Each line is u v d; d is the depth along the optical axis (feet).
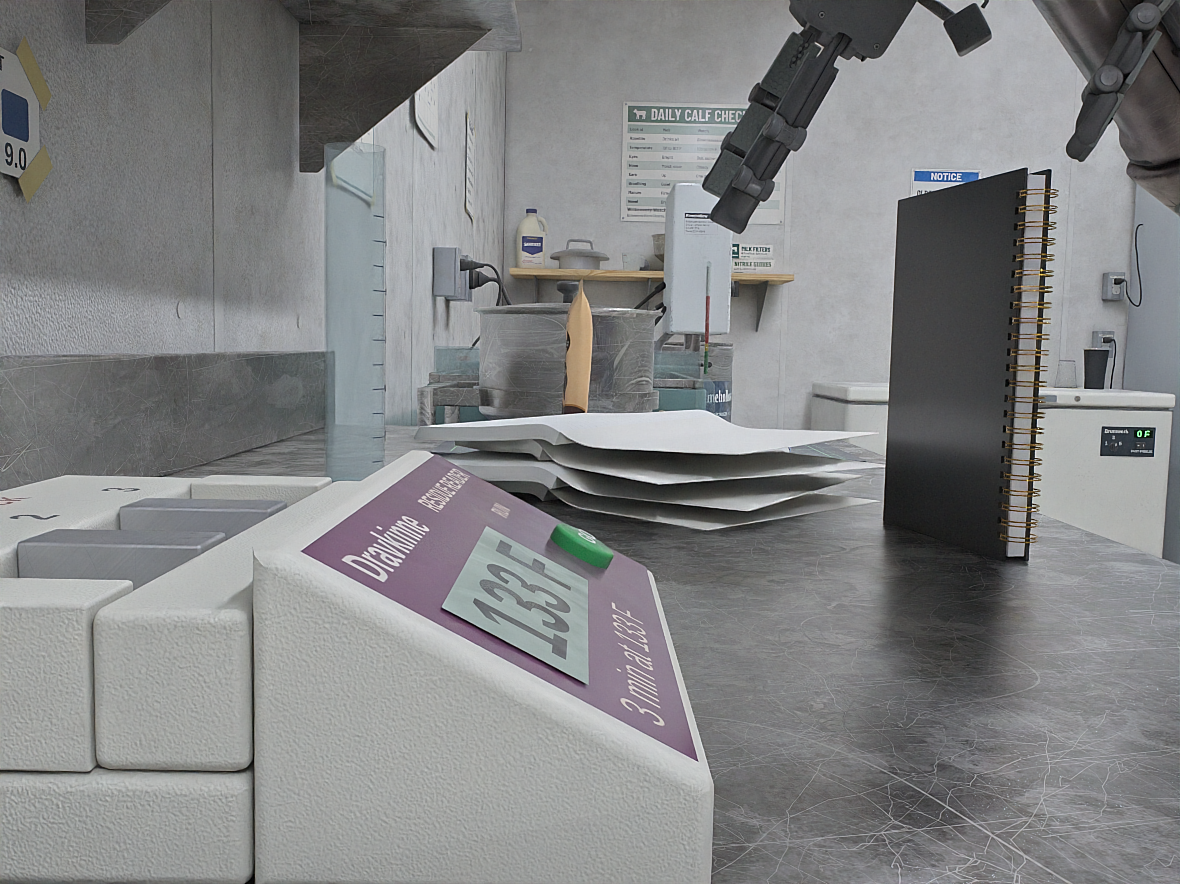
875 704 1.160
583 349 3.545
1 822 0.687
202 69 3.356
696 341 9.309
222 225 3.556
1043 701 1.183
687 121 15.221
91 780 0.688
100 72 2.660
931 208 2.223
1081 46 2.125
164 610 0.682
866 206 15.369
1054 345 15.571
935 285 2.207
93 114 2.627
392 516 0.903
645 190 15.303
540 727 0.685
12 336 2.278
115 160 2.755
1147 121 2.158
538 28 15.105
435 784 0.687
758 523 2.351
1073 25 2.099
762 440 2.597
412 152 7.368
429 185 8.173
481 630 0.731
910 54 15.183
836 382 14.925
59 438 2.314
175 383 2.963
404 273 7.150
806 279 15.455
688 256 8.870
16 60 2.243
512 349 4.926
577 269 14.436
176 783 0.688
